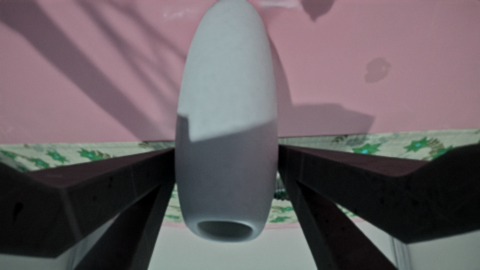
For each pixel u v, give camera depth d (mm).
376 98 182
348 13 120
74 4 112
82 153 287
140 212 55
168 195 70
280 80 171
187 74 61
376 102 186
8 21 112
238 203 53
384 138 234
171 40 142
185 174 56
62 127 233
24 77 161
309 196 61
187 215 57
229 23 61
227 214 52
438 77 152
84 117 215
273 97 65
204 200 53
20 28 119
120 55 151
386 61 147
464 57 130
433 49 131
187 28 134
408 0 105
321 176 51
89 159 302
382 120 208
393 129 221
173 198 434
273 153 62
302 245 654
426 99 177
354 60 150
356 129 223
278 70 163
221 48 57
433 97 173
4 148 294
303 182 61
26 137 258
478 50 122
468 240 325
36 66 152
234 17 63
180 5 121
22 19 114
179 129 60
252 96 56
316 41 139
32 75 160
